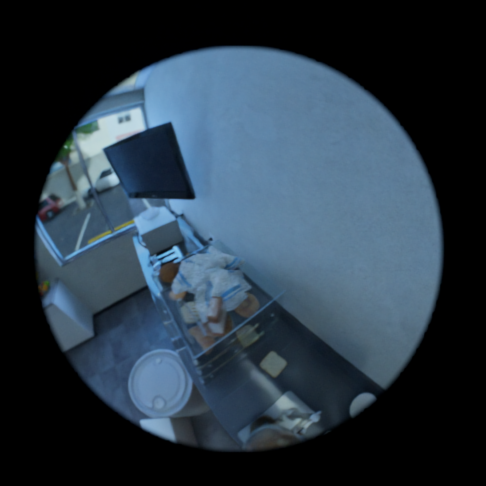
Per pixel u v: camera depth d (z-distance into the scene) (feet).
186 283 1.994
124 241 6.087
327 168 1.218
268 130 1.478
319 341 2.294
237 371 2.339
